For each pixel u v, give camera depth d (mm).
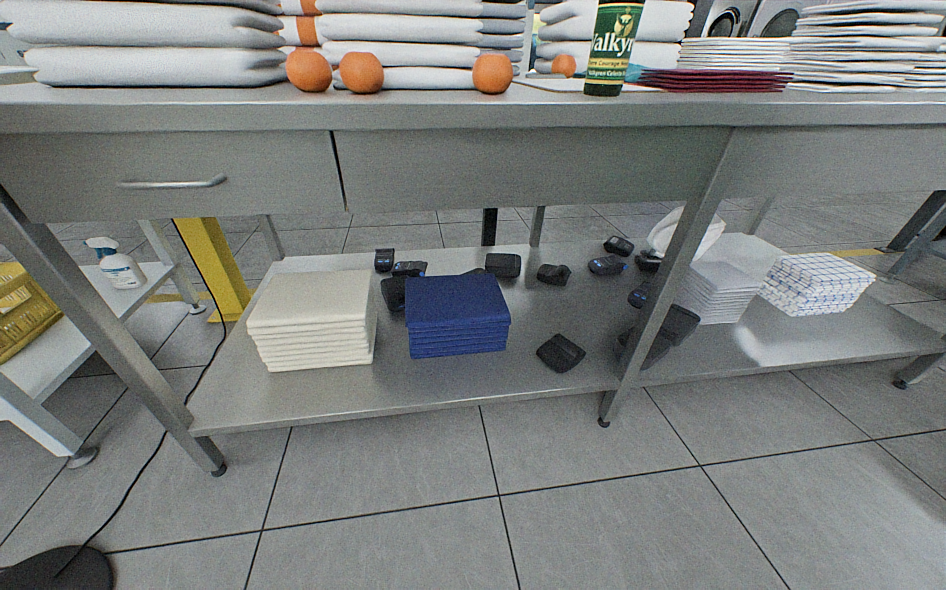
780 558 802
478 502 892
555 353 979
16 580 729
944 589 760
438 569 775
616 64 504
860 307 1243
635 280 1370
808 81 729
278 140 483
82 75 512
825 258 1213
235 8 507
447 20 532
